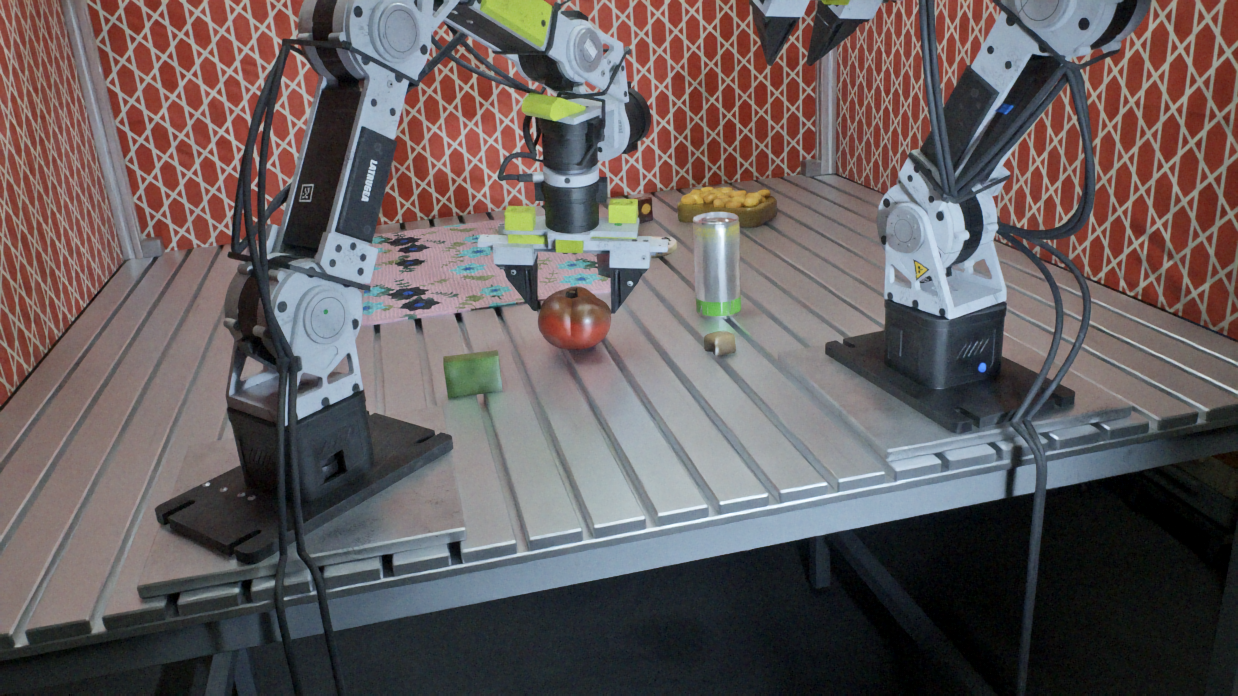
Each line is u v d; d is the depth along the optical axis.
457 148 1.684
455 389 0.981
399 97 0.783
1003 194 1.335
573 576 0.764
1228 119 0.957
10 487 0.865
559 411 0.937
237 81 1.568
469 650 2.043
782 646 1.988
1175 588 2.069
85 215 1.425
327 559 0.713
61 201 1.330
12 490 0.860
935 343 0.863
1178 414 0.845
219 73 1.558
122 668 0.701
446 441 0.845
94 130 1.515
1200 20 0.972
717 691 1.879
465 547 0.727
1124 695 1.790
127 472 0.878
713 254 1.112
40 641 0.669
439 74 1.637
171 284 1.440
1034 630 1.977
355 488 0.777
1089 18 0.684
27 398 1.060
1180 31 0.998
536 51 0.917
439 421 0.907
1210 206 0.994
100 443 0.939
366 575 0.711
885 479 0.801
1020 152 1.286
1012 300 1.136
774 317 1.146
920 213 0.849
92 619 0.681
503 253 1.055
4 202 1.134
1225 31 0.945
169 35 1.523
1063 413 0.837
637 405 0.938
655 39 1.701
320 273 0.739
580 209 1.018
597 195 1.027
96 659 0.694
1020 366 0.909
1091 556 2.197
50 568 0.747
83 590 0.706
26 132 1.236
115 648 0.695
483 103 1.669
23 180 1.202
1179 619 1.975
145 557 0.742
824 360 0.980
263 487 0.779
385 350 1.123
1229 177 0.966
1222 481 2.032
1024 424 0.798
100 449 0.927
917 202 0.857
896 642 1.974
